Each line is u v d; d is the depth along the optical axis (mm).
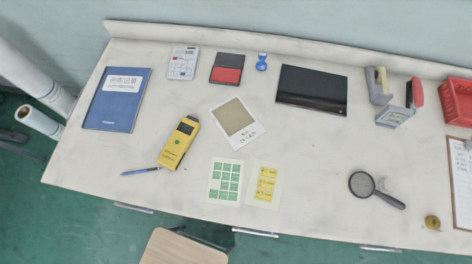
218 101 792
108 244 1314
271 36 807
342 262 1277
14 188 1441
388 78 835
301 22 757
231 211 648
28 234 1323
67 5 826
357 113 773
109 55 882
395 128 745
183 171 695
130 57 875
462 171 683
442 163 699
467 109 779
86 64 1201
